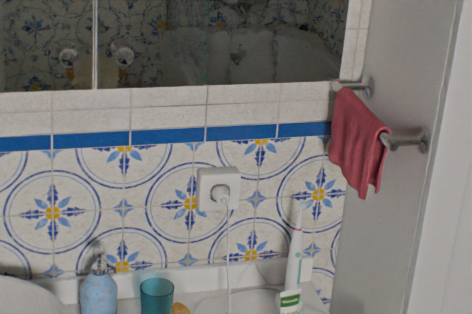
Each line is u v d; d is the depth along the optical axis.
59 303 1.718
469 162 1.650
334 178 2.005
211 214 1.962
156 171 1.883
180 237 1.967
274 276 2.056
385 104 1.806
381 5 1.799
